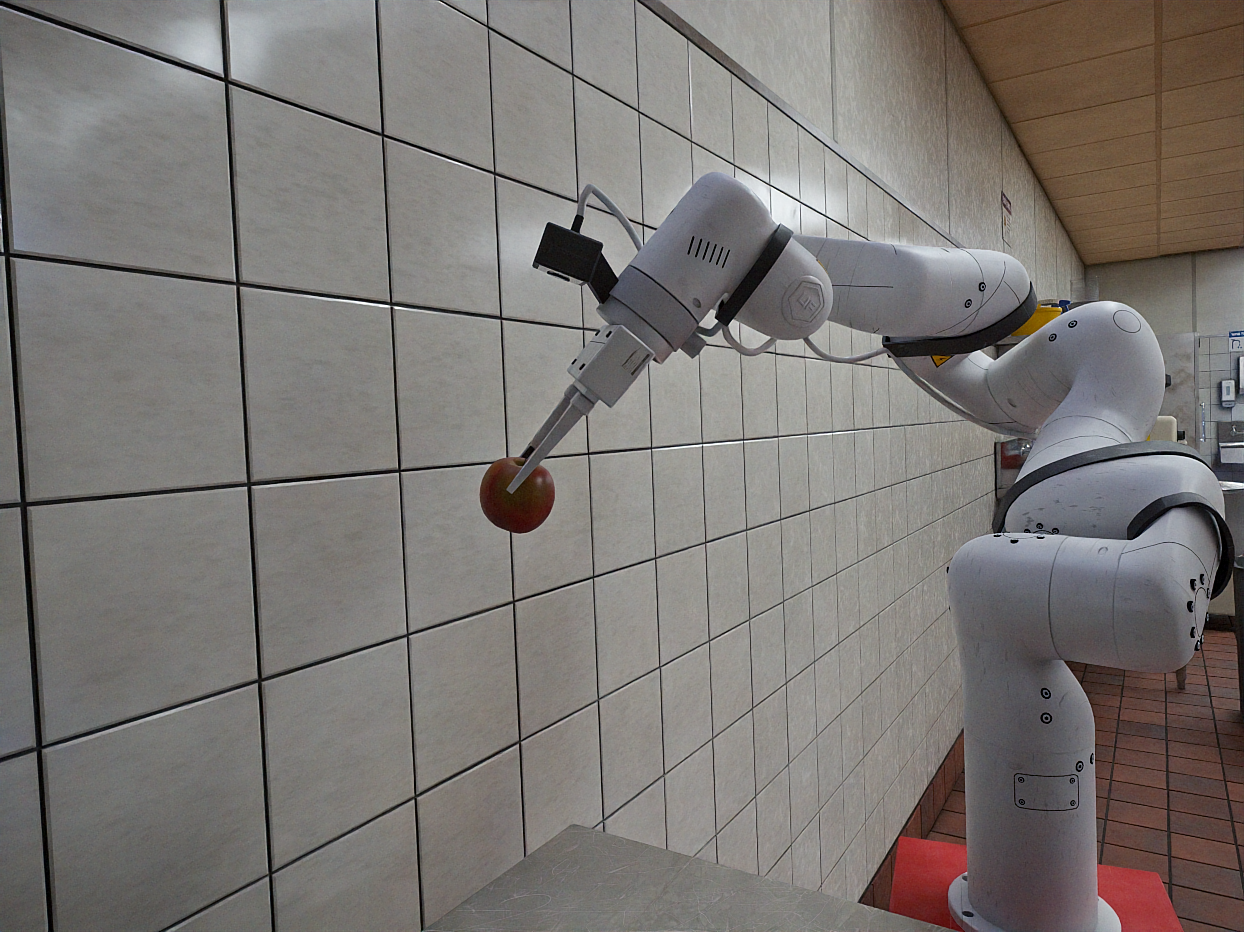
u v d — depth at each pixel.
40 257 0.534
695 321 0.666
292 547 0.682
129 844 0.571
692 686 1.258
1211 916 2.031
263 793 0.657
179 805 0.601
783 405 1.578
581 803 1.015
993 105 3.690
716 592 1.330
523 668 0.926
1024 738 0.635
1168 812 2.562
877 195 2.131
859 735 1.945
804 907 0.579
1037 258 4.981
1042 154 4.542
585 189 0.668
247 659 0.647
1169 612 0.568
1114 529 0.665
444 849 0.821
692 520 1.265
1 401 0.512
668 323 0.650
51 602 0.533
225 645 0.632
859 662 1.953
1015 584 0.633
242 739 0.642
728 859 1.353
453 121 0.845
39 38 0.532
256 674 0.654
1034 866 0.636
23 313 0.522
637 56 1.150
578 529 1.017
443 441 0.827
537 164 0.959
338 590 0.719
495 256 0.896
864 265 0.776
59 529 0.538
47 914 0.532
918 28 2.527
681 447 1.240
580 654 1.017
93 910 0.551
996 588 0.642
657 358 0.665
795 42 1.656
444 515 0.827
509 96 0.919
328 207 0.716
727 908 0.581
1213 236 6.993
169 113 0.601
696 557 1.274
